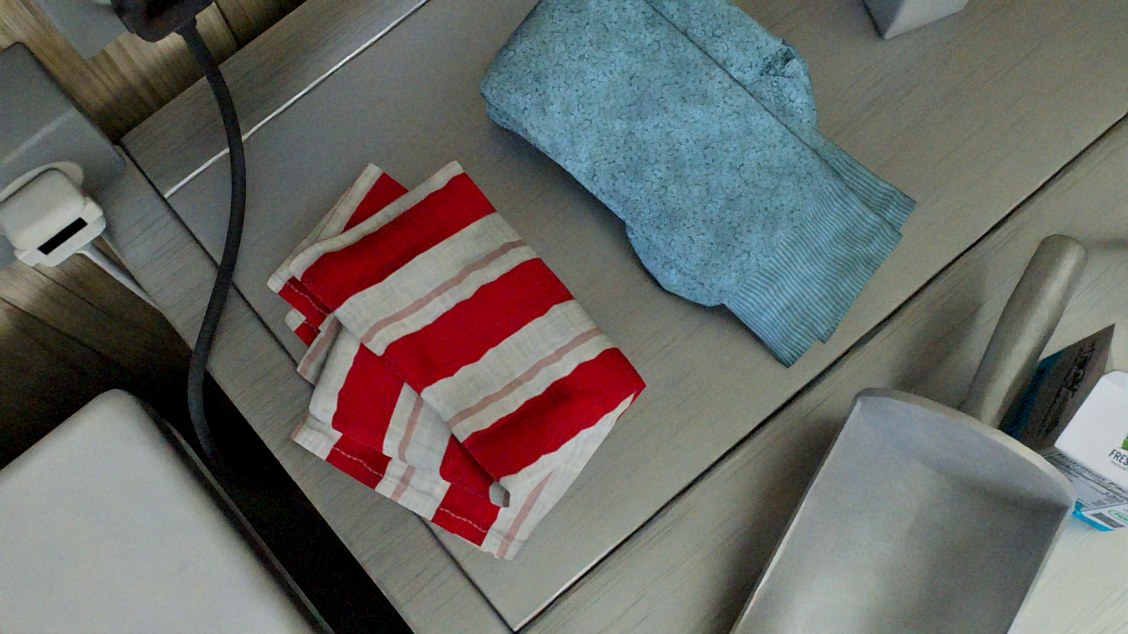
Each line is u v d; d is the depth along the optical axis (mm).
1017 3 653
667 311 617
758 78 599
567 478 589
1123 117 641
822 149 619
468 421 579
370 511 596
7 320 782
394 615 1089
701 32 595
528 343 592
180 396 1116
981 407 544
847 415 555
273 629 681
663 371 610
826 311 600
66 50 603
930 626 569
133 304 890
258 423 605
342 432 593
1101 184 631
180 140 637
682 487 598
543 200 630
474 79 644
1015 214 628
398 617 1105
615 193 603
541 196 630
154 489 698
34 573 688
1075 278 557
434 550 592
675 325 615
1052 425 535
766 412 606
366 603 978
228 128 606
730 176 598
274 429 604
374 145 636
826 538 581
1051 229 626
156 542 691
